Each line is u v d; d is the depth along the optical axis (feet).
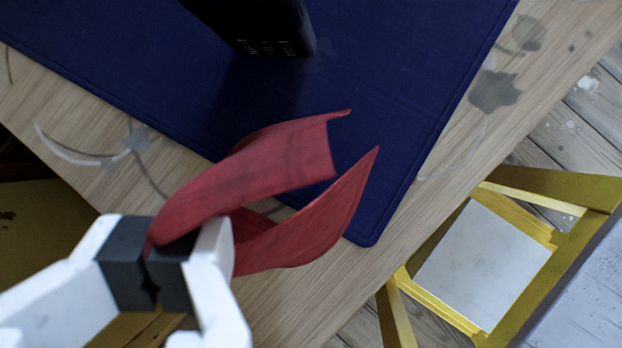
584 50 0.935
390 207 0.994
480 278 2.870
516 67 0.951
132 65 1.029
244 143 0.842
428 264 2.897
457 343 3.979
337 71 0.982
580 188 1.319
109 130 1.056
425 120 0.971
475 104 0.965
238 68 1.004
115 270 0.274
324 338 1.043
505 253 2.842
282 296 1.045
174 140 1.033
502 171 2.020
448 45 0.954
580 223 1.217
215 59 1.008
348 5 0.968
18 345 0.213
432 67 0.961
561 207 1.478
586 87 3.695
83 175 1.072
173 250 0.277
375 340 4.053
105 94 1.041
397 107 0.975
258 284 1.049
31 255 2.264
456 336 3.975
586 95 3.704
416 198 0.995
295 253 0.588
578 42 0.935
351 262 1.022
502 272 2.853
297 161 0.281
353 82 0.980
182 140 1.031
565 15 0.933
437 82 0.962
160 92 1.027
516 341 1.138
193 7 0.641
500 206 3.143
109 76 1.036
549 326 1.102
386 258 1.013
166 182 1.052
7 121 1.081
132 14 1.019
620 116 3.690
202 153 1.028
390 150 0.984
